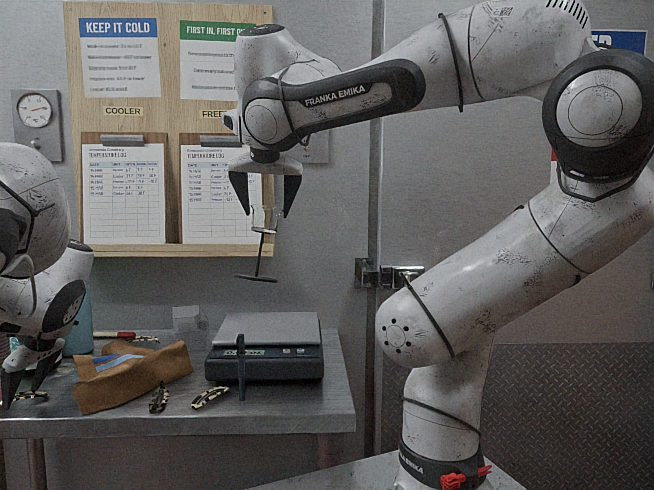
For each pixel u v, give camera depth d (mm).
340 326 1392
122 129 1275
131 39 1243
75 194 1306
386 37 1238
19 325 753
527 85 526
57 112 1263
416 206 1305
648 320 1381
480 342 666
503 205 1315
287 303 1375
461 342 587
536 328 1370
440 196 1304
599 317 1373
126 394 925
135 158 1273
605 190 486
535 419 1409
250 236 1284
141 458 1425
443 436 648
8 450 1404
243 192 873
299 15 1264
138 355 1036
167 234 1320
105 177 1269
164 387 964
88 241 1266
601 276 1356
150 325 1368
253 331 1105
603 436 1426
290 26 1267
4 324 809
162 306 1361
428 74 543
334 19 1269
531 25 488
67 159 1292
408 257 1325
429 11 1233
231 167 836
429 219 1312
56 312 748
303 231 1347
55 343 912
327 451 922
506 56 505
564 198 515
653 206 480
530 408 1403
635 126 415
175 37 1248
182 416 873
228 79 1268
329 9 1265
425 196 1302
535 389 1395
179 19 1242
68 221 578
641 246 1348
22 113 1258
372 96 562
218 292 1362
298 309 1379
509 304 569
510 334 1370
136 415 874
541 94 525
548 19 481
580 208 502
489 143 1289
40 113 1260
